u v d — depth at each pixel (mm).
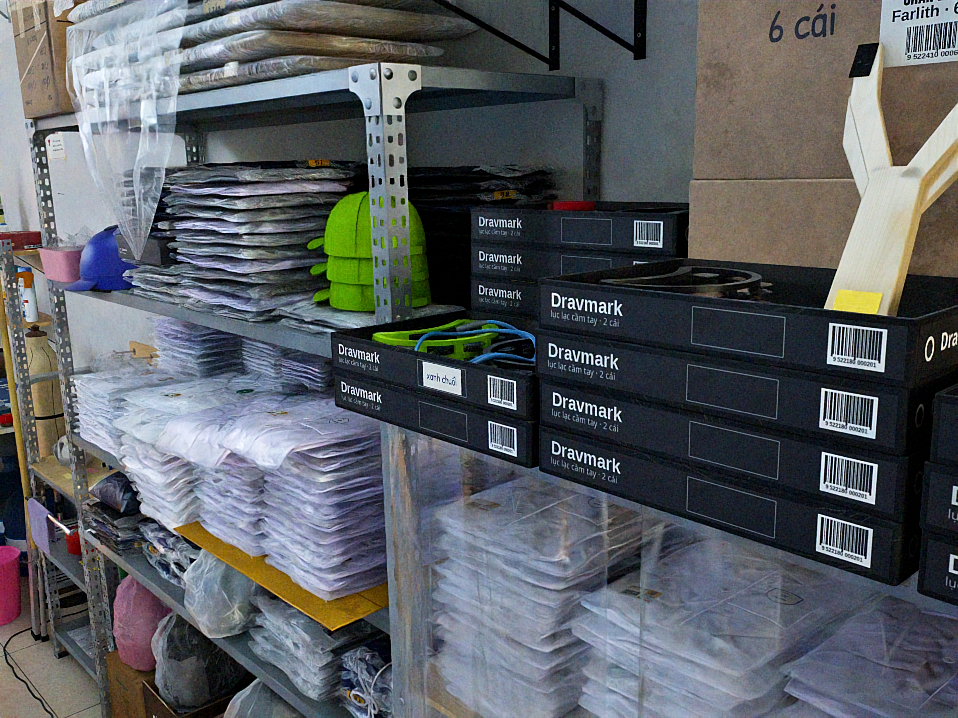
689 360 785
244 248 1699
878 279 786
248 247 1707
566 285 881
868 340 664
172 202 1846
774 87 963
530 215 1261
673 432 812
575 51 1638
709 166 1036
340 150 2238
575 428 904
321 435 1500
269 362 2403
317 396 1999
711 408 775
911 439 666
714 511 791
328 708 1756
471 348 1172
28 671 3381
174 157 2939
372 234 1348
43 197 2498
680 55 1478
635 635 1047
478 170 1573
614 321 843
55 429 3760
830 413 695
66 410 2599
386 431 1300
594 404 879
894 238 789
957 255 852
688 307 778
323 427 1531
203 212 1761
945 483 639
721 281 990
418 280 1535
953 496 636
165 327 2641
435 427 1070
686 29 1462
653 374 816
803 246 965
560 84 1530
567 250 1221
